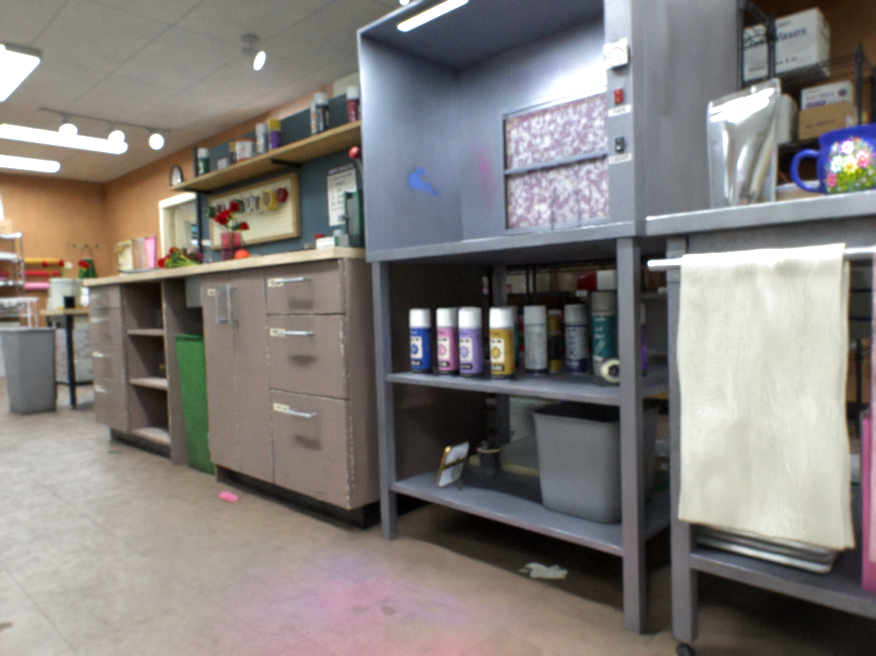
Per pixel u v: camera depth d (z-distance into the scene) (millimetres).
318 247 2119
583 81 1826
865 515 1055
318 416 2015
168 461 2968
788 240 1082
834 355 960
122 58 4752
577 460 1537
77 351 6125
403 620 1428
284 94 5693
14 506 2359
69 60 4757
